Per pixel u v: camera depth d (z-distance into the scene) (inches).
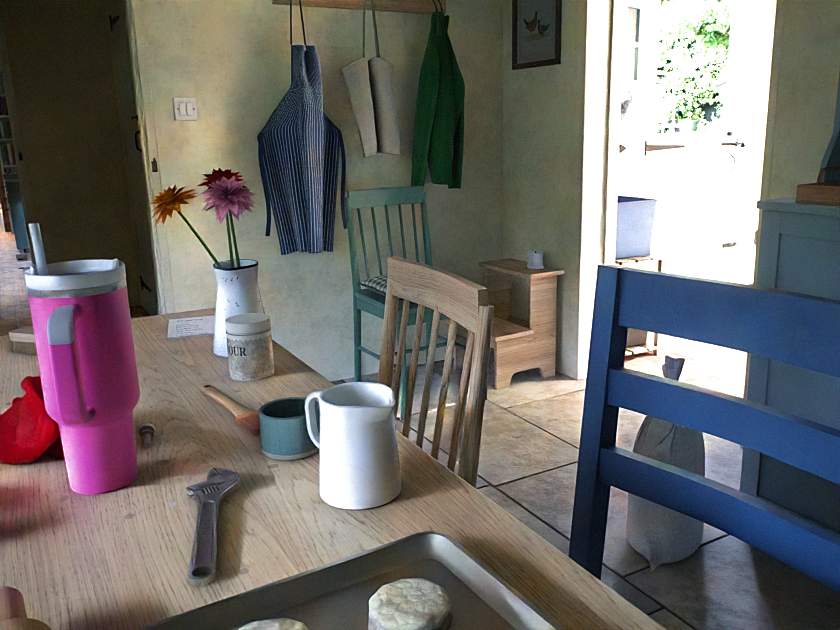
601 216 129.70
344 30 125.31
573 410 120.43
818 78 88.27
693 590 73.75
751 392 80.49
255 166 122.48
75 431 30.14
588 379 40.61
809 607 70.88
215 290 123.24
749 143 198.80
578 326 132.21
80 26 181.99
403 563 25.35
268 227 123.81
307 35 122.46
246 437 36.29
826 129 88.24
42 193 184.94
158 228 117.00
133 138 174.26
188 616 21.95
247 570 25.34
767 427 33.31
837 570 30.81
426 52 129.77
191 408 40.27
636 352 144.31
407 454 33.97
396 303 60.97
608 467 40.15
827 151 79.20
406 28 130.61
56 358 27.53
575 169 127.53
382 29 128.52
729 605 71.39
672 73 684.46
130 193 190.34
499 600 22.98
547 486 95.37
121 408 30.40
